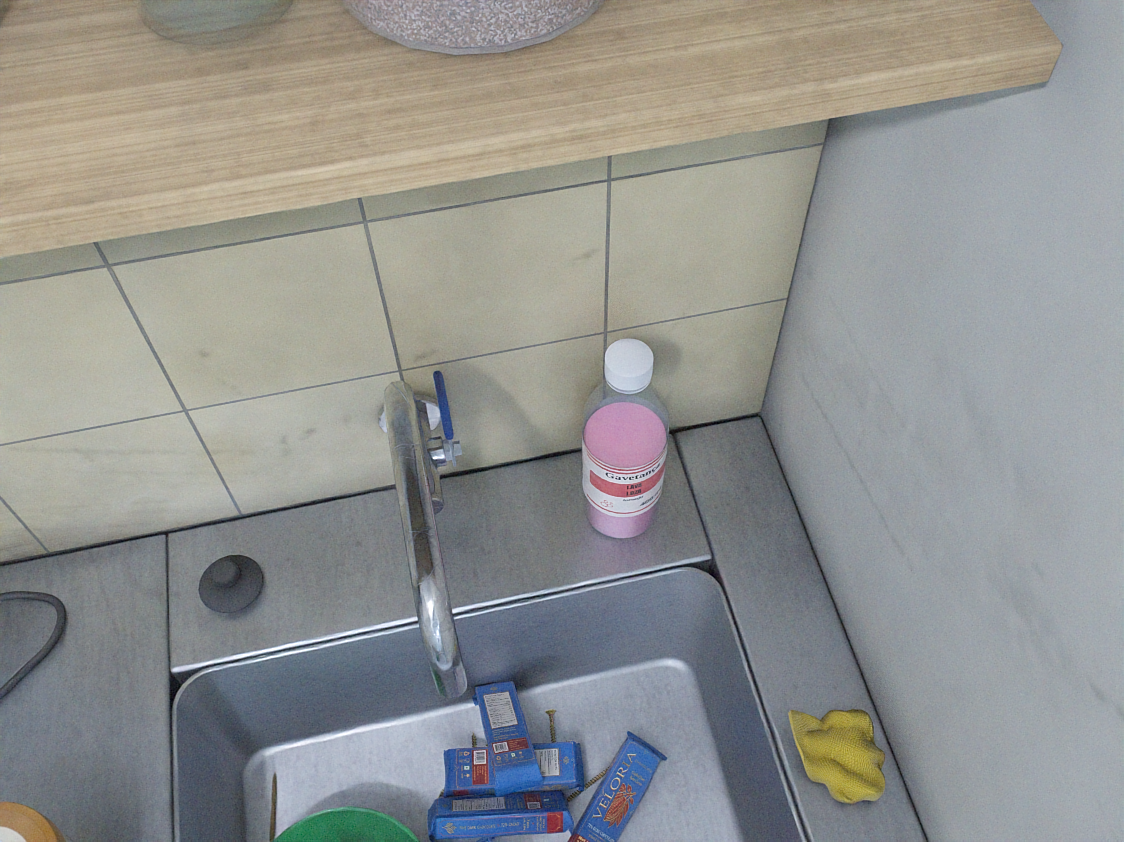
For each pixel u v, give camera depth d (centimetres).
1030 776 58.4
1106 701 49.7
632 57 40.1
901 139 59.0
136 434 77.6
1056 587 52.1
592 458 79.0
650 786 92.1
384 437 84.6
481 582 85.4
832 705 79.6
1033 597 54.4
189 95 39.3
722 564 86.0
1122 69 40.5
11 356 68.6
